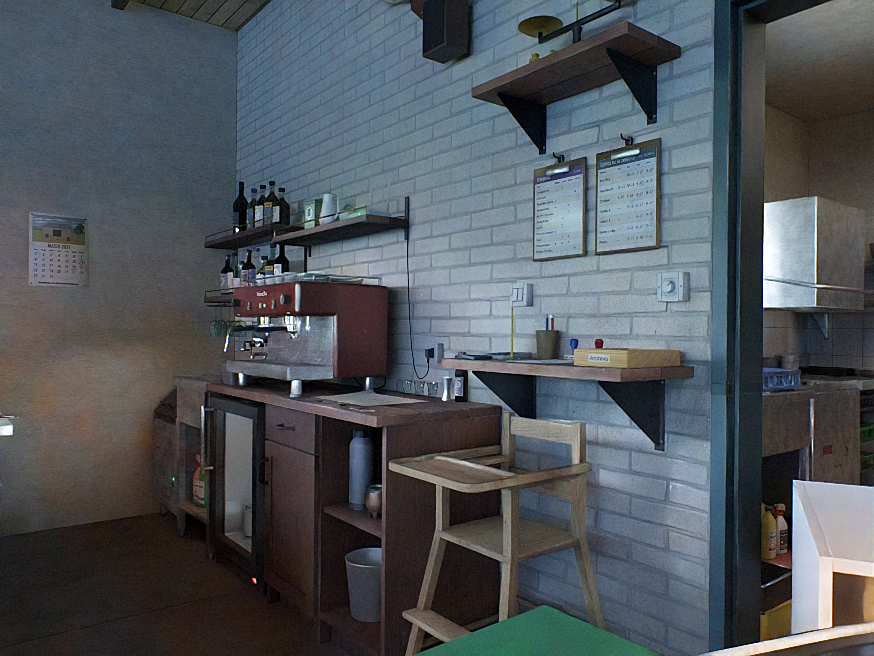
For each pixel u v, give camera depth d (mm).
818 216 3580
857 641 263
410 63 2911
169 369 4249
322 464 2462
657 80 1935
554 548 1891
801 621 1334
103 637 2503
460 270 2630
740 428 1782
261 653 2390
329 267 3477
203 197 4376
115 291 4049
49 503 3837
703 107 1817
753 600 1856
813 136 5085
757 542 1868
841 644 260
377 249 3108
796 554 1468
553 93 2157
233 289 4106
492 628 864
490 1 2502
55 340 3852
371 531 2205
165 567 3243
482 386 2523
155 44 4184
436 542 2027
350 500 2442
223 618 2677
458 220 2644
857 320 4837
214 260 4423
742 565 1817
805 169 5077
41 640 2475
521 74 2015
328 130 3490
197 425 3435
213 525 3228
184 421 3604
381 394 2799
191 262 4330
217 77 4430
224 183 4463
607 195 2049
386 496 2121
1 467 3692
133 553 3441
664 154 1911
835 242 3718
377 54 3120
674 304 1882
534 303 2314
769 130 4716
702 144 1819
